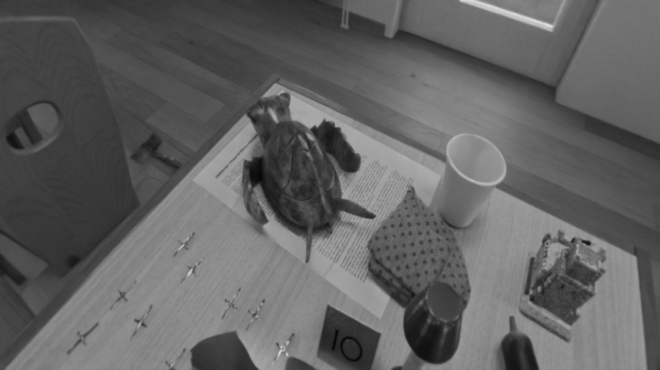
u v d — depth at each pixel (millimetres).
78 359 370
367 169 555
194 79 2004
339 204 469
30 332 385
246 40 2283
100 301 410
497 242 483
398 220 442
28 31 601
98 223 791
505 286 443
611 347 401
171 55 2147
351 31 2408
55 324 391
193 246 460
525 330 410
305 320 408
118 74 2010
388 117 1866
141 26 2351
